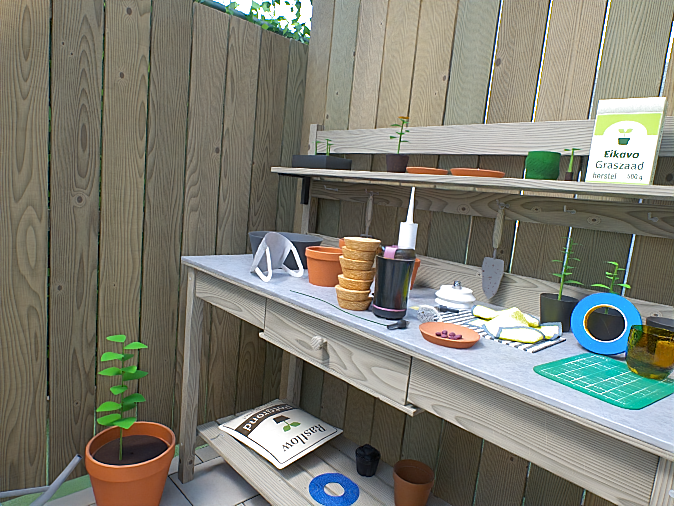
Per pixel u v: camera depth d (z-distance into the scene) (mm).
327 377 1966
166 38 1576
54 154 1403
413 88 1595
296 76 1983
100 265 1553
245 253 1969
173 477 1751
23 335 1428
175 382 1831
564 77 1233
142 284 1668
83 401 1589
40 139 1371
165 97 1608
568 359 885
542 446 742
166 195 1671
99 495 1440
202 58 1677
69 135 1422
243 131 1847
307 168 1678
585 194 1114
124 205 1573
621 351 909
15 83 1306
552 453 730
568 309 1077
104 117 1483
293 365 2032
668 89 1066
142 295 1673
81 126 1441
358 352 1039
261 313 1319
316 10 1951
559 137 1187
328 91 1911
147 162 1604
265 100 1894
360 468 1548
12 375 1425
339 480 1513
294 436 1602
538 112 1285
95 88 1450
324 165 1610
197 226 1777
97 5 1415
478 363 820
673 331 917
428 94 1551
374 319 1045
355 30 1789
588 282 1204
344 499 1420
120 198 1560
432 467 1582
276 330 1267
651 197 961
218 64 1724
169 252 1716
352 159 1820
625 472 656
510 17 1336
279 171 1763
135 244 1622
